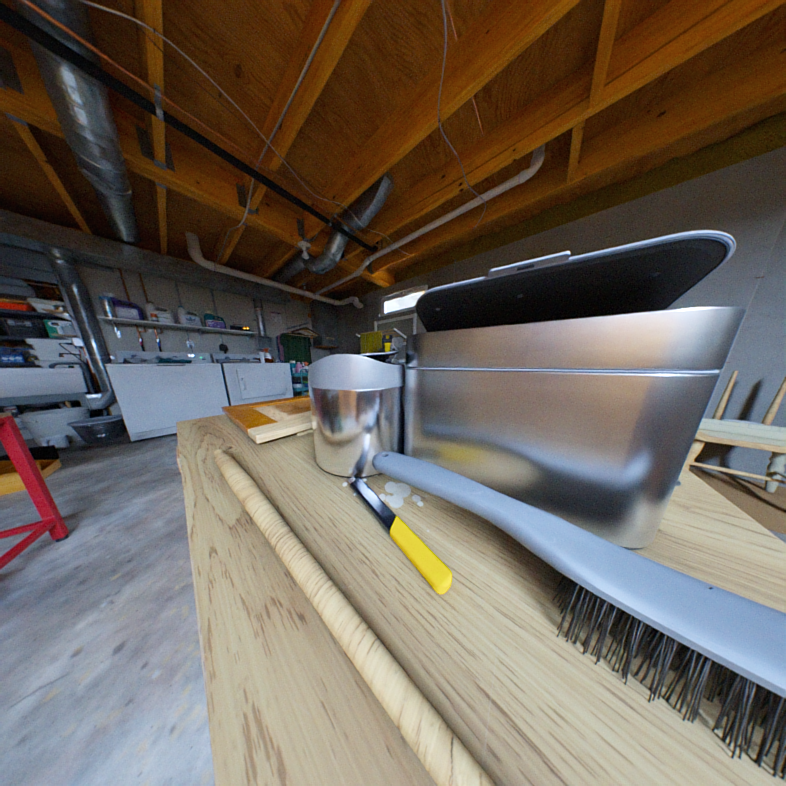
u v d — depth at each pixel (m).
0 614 0.512
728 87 0.783
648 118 0.910
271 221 1.416
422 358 0.204
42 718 0.362
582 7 0.648
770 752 0.072
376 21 0.674
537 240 1.528
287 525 0.163
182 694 0.388
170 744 0.337
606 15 0.569
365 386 0.216
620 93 0.734
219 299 2.419
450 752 0.068
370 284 2.844
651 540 0.147
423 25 0.682
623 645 0.099
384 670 0.086
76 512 0.863
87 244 1.507
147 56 0.643
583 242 1.372
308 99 0.748
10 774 0.313
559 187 1.133
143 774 0.312
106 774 0.313
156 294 2.034
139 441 1.645
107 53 0.741
